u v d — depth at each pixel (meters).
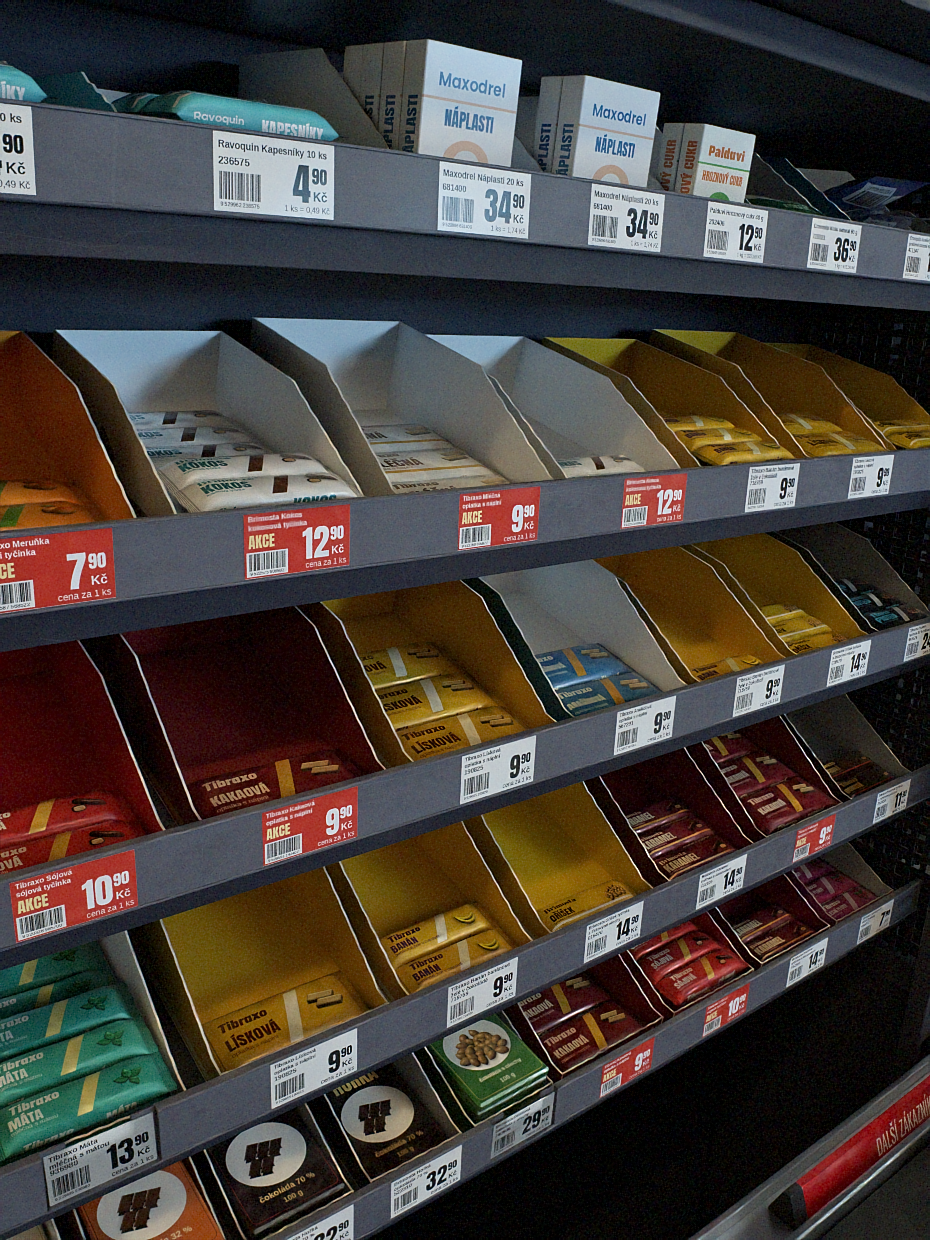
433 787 0.725
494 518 0.694
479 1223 1.347
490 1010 0.851
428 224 0.597
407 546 0.656
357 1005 0.786
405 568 0.676
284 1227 0.768
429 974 0.816
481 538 0.692
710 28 0.698
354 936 0.800
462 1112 0.887
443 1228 1.302
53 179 0.469
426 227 0.597
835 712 1.288
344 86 0.644
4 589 0.510
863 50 0.803
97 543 0.533
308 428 0.701
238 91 0.753
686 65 0.797
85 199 0.480
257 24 0.730
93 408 0.667
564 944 0.865
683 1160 1.644
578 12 0.667
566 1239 1.491
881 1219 0.978
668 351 1.052
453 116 0.609
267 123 0.544
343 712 0.750
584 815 1.010
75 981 0.744
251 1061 0.707
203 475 0.612
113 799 0.656
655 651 0.925
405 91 0.605
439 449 0.793
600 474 0.807
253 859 0.646
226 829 0.628
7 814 0.616
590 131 0.674
